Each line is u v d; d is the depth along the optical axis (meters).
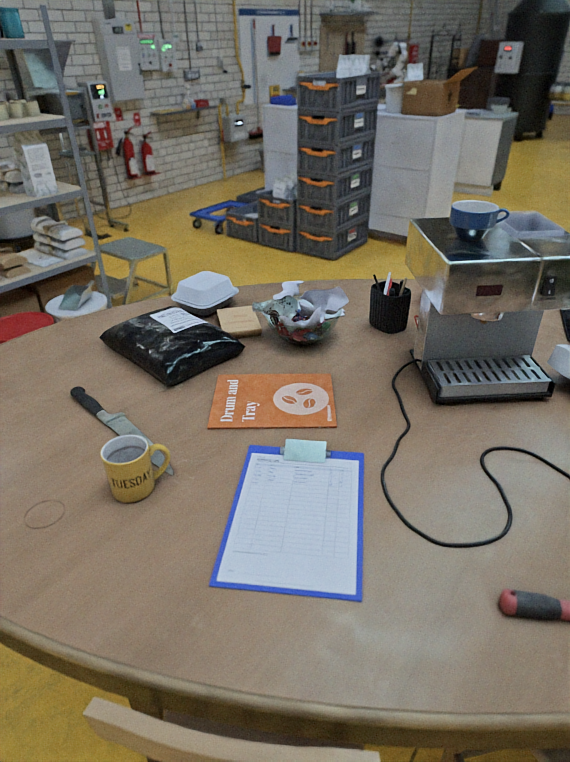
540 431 1.123
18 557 0.873
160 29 6.043
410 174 4.678
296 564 0.846
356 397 1.235
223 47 6.802
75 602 0.802
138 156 6.316
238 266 4.693
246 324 1.497
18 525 0.929
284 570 0.837
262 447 1.086
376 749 1.538
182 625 0.768
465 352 1.264
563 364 1.219
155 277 4.505
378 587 0.815
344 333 1.498
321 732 0.709
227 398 1.231
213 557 0.865
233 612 0.783
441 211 4.998
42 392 1.272
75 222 5.833
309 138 4.380
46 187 3.116
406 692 0.688
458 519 0.925
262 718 0.711
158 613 0.784
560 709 0.671
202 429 1.144
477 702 0.677
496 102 9.079
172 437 1.123
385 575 0.832
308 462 1.045
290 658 0.726
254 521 0.922
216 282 1.604
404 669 0.712
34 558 0.871
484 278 1.037
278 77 7.719
